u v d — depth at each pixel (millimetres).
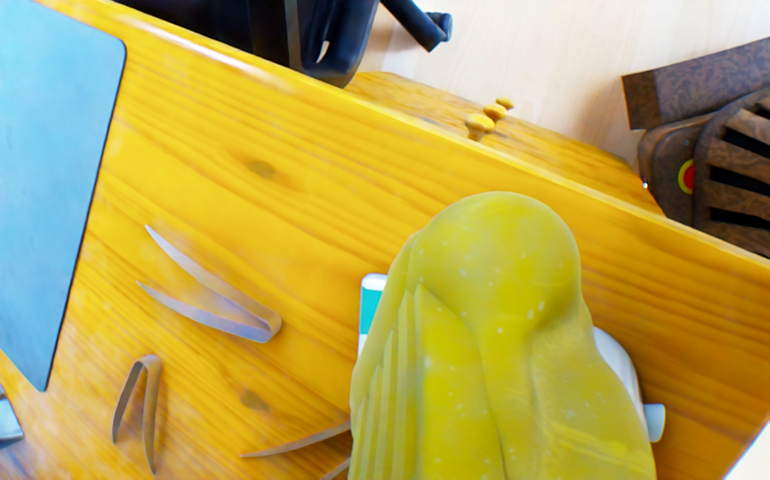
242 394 318
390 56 976
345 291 279
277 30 396
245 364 319
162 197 380
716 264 144
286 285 306
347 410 266
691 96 508
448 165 248
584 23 725
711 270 145
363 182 280
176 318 363
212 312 342
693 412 131
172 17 631
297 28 406
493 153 238
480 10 858
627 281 174
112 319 408
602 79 697
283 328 304
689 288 151
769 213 314
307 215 302
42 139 477
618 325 173
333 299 284
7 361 515
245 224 331
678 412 137
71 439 437
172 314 366
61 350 451
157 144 387
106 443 404
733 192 380
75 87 449
